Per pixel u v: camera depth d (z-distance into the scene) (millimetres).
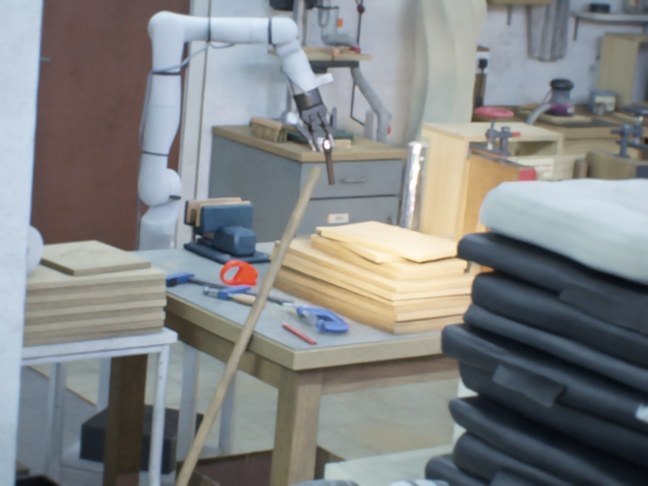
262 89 7134
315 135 5072
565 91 7508
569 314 2408
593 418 2434
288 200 6659
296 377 4047
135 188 6896
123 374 4638
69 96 6647
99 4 6638
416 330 4179
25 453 5591
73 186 6738
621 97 7968
